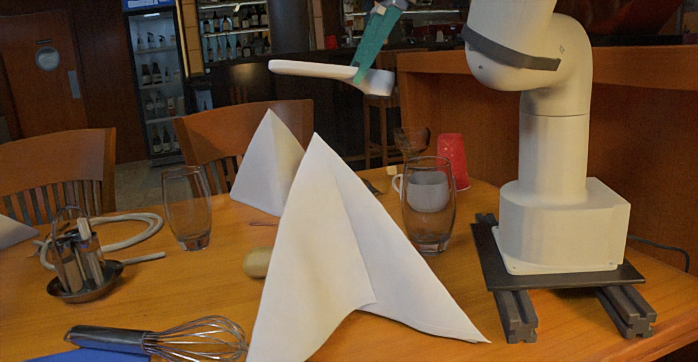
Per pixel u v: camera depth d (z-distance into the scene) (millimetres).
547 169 442
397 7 483
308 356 376
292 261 401
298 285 396
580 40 396
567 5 734
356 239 452
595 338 382
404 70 1243
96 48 4825
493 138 1064
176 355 403
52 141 1272
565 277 434
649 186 638
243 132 1416
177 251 682
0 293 568
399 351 406
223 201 922
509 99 972
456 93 1200
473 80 1104
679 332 384
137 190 3913
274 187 785
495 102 1028
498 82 375
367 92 536
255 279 574
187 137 1310
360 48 550
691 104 546
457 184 850
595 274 431
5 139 4620
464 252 596
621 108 669
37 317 500
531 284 431
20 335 462
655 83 491
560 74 396
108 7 4746
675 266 608
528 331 386
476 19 361
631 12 602
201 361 410
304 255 415
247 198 880
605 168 726
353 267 451
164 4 4352
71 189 1281
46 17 4597
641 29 640
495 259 493
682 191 581
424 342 415
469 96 1137
